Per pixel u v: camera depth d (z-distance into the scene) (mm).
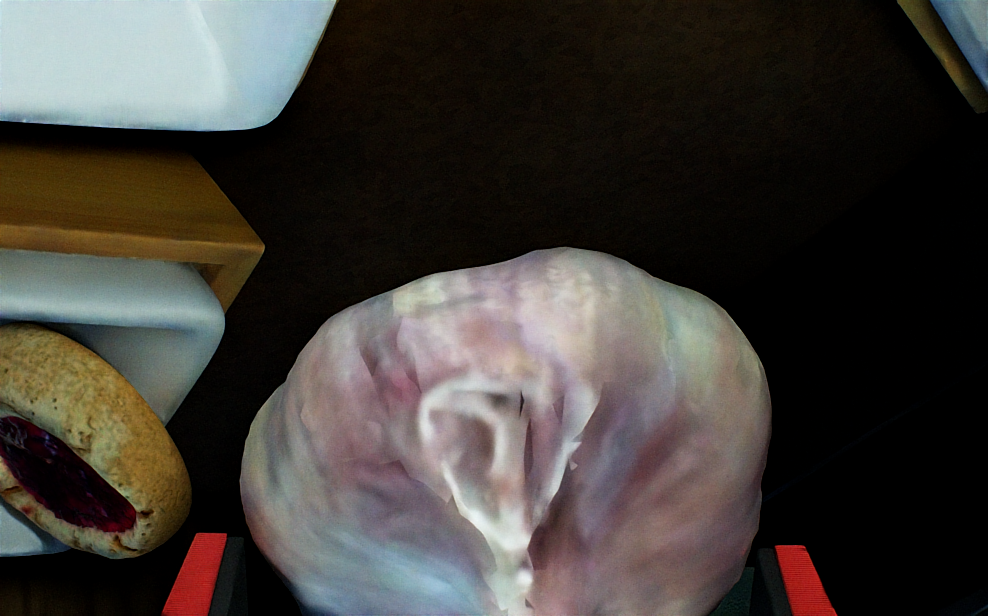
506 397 157
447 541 156
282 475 167
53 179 298
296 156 344
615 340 159
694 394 164
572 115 352
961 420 403
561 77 339
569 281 164
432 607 161
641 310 164
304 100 327
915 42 356
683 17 330
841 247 414
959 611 435
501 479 156
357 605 167
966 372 378
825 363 413
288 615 666
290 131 335
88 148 310
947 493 400
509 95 341
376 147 347
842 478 431
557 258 168
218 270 311
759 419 169
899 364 394
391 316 163
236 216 311
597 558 159
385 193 363
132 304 292
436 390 157
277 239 370
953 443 398
